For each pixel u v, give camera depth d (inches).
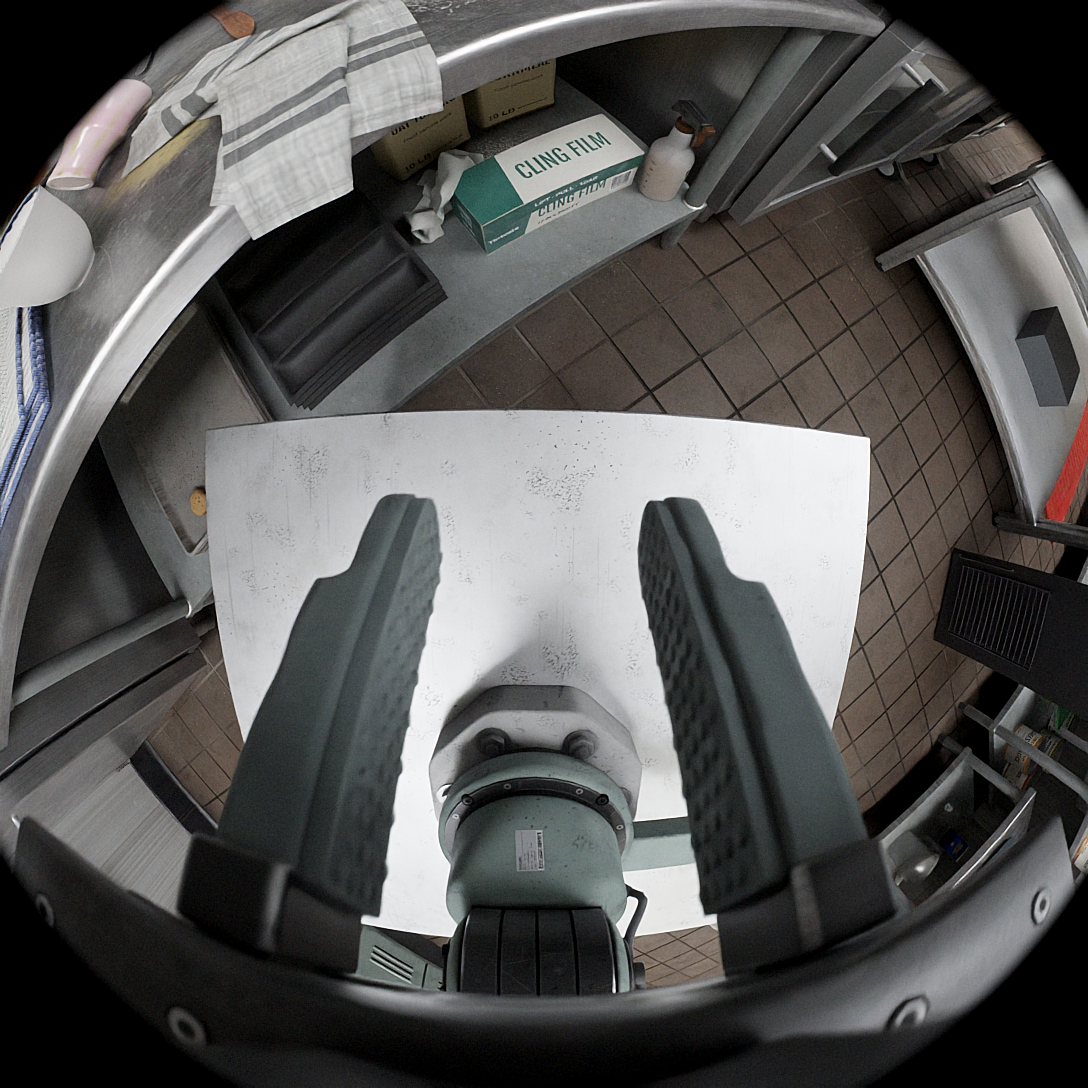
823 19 5.27
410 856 15.64
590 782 10.89
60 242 3.79
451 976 5.60
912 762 49.45
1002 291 30.44
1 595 6.83
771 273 39.50
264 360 26.55
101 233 5.53
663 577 3.06
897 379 41.33
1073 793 27.13
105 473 33.24
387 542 2.94
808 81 13.07
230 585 13.81
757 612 2.48
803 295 39.88
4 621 7.18
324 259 26.62
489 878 8.49
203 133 5.36
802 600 14.45
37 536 7.52
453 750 12.92
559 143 24.17
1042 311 27.91
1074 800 25.83
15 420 5.32
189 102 4.28
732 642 2.30
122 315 6.12
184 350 28.41
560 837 9.37
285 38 4.30
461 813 10.87
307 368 27.84
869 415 41.91
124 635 24.02
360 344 27.75
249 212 6.46
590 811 10.45
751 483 13.82
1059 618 24.46
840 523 14.10
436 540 3.67
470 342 31.15
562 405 41.19
